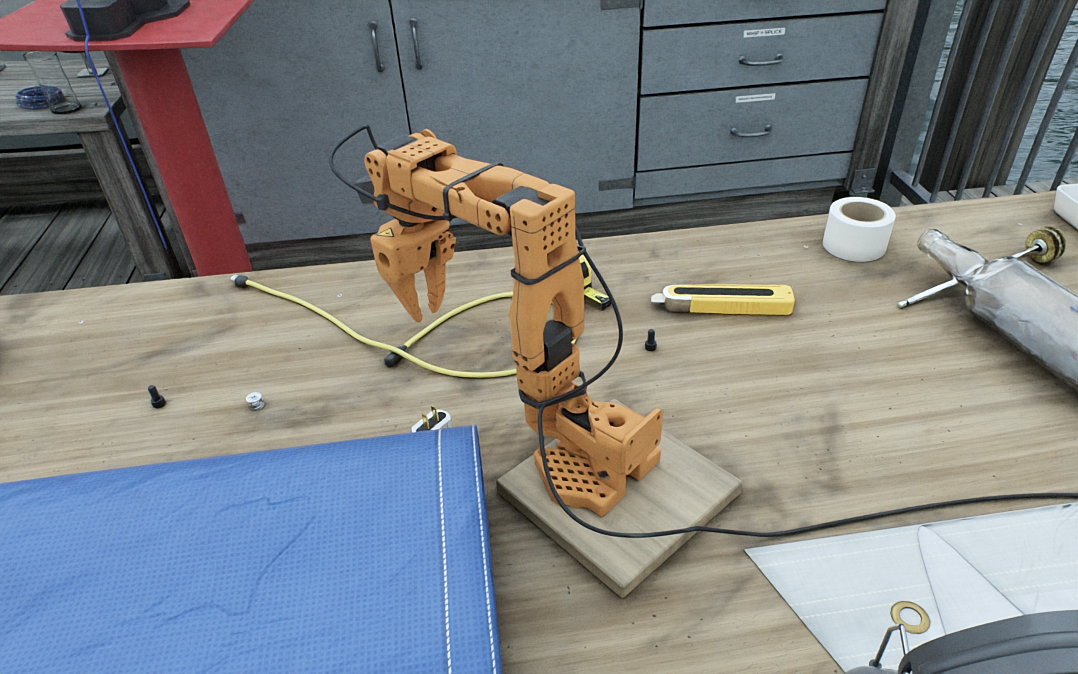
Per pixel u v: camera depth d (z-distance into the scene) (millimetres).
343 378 824
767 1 2121
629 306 912
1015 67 2537
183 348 873
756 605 597
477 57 2100
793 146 2408
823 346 843
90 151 2113
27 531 549
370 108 2144
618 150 2329
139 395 812
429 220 687
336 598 511
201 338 887
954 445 722
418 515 553
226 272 1921
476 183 610
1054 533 637
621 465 617
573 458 677
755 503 675
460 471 579
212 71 2026
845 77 2383
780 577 614
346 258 2489
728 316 891
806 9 2150
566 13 2064
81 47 1427
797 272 958
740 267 971
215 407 794
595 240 1034
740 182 2460
